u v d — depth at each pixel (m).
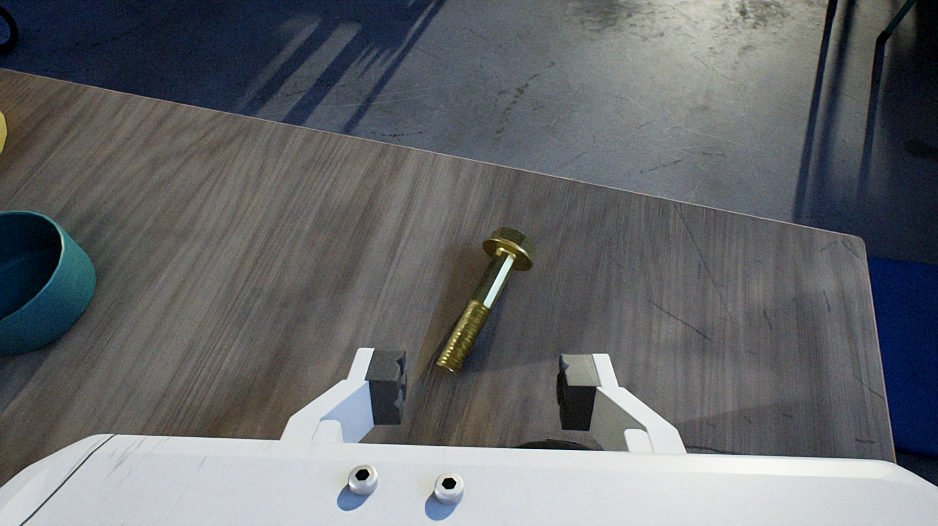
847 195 1.311
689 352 0.199
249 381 0.197
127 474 0.110
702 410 0.188
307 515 0.102
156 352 0.204
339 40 1.673
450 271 0.220
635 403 0.140
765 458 0.114
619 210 0.235
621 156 1.393
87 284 0.209
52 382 0.199
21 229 0.214
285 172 0.251
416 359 0.200
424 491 0.106
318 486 0.108
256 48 1.662
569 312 0.209
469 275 0.219
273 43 1.673
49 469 0.110
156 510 0.103
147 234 0.234
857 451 0.180
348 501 0.105
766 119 1.454
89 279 0.211
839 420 0.185
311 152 0.257
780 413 0.187
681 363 0.197
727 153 1.392
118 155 0.259
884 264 1.166
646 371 0.196
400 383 0.157
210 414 0.191
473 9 1.745
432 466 0.112
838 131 1.425
